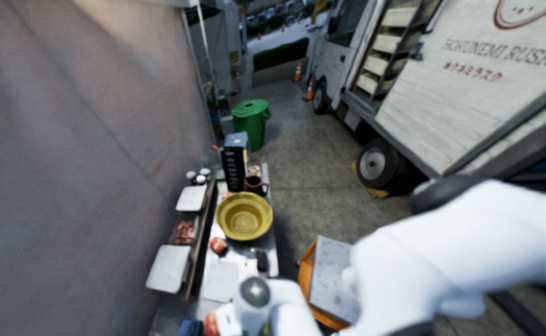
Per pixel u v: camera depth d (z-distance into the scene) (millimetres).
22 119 389
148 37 850
